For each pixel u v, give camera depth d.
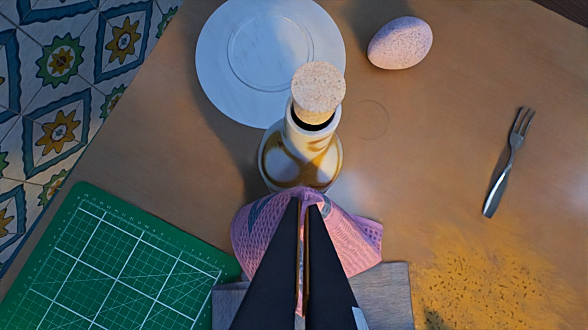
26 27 0.715
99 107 1.047
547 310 0.450
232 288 0.432
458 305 0.446
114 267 0.438
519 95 0.495
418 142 0.480
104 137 0.467
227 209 0.457
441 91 0.493
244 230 0.302
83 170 0.459
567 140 0.487
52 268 0.435
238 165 0.467
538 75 0.501
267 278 0.148
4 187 0.876
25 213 0.992
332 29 0.497
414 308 0.444
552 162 0.481
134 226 0.446
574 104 0.496
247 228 0.295
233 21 0.484
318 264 0.158
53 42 0.790
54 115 0.903
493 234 0.463
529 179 0.477
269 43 0.478
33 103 0.825
